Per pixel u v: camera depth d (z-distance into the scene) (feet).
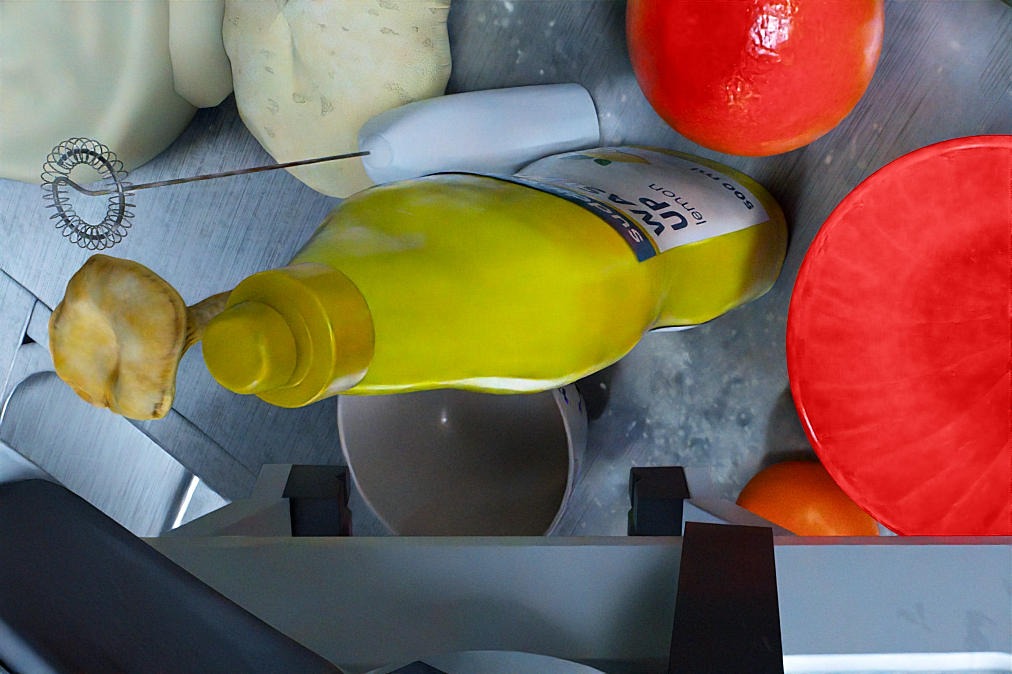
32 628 0.276
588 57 1.648
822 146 1.579
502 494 1.826
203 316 1.796
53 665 0.273
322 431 1.963
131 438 2.547
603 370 1.770
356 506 1.982
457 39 1.702
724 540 0.709
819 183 1.593
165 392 1.693
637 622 0.642
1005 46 1.475
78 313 1.699
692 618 0.603
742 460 1.738
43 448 2.337
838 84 1.367
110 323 1.668
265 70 1.639
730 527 0.733
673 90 1.363
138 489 2.687
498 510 1.810
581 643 0.623
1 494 0.298
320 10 1.584
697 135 1.408
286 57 1.631
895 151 1.551
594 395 1.786
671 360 1.731
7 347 2.133
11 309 2.106
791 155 1.595
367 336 1.047
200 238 1.936
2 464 0.313
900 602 0.677
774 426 1.708
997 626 0.664
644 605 0.656
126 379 1.671
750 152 1.430
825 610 0.665
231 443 2.030
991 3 1.466
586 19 1.634
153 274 1.669
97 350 1.738
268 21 1.608
